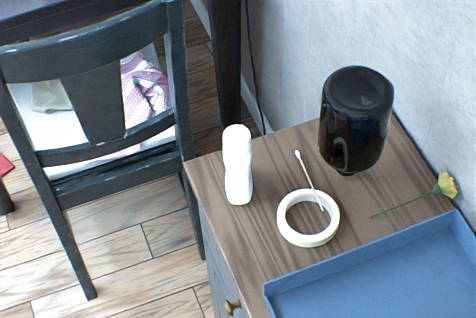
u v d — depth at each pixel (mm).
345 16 1349
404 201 1147
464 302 1031
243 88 2285
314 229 1121
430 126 1161
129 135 1500
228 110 2119
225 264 1104
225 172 1192
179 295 1929
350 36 1358
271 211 1144
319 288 1056
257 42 2001
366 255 1066
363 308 1033
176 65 1365
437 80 1086
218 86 2075
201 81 2396
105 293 1938
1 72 1191
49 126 1692
